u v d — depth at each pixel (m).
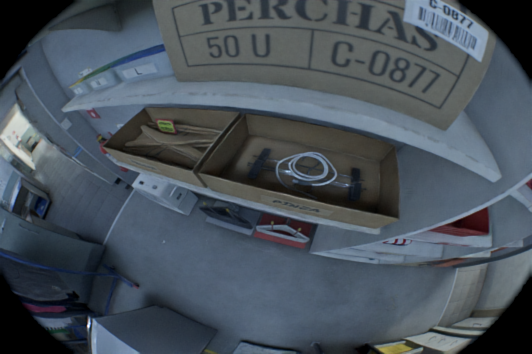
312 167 0.489
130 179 1.695
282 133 0.553
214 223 1.556
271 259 1.371
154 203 1.691
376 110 0.127
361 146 0.490
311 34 0.089
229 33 0.102
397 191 0.355
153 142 0.558
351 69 0.109
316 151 0.551
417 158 0.348
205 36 0.107
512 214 0.192
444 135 0.113
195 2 0.066
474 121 0.146
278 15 0.077
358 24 0.066
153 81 0.191
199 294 1.168
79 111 0.818
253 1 0.066
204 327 0.920
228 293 1.187
